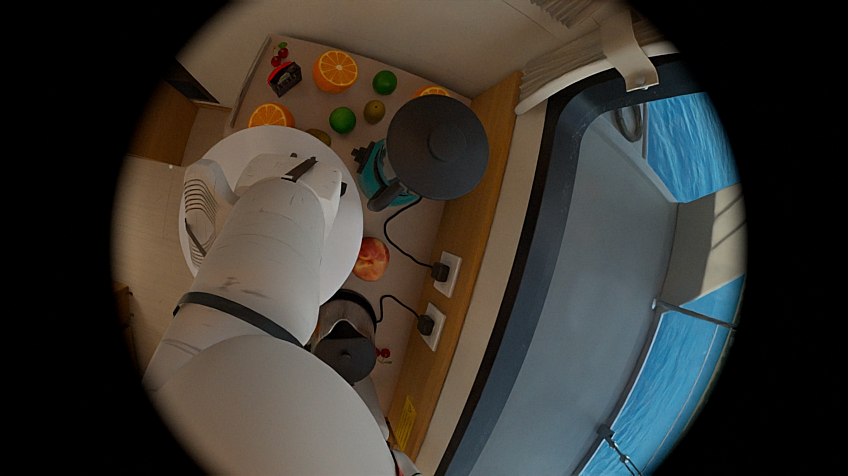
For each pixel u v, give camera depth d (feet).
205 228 0.477
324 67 1.399
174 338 0.241
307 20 1.329
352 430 0.174
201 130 3.389
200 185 0.427
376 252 1.731
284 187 0.521
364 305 1.972
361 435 0.182
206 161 0.437
